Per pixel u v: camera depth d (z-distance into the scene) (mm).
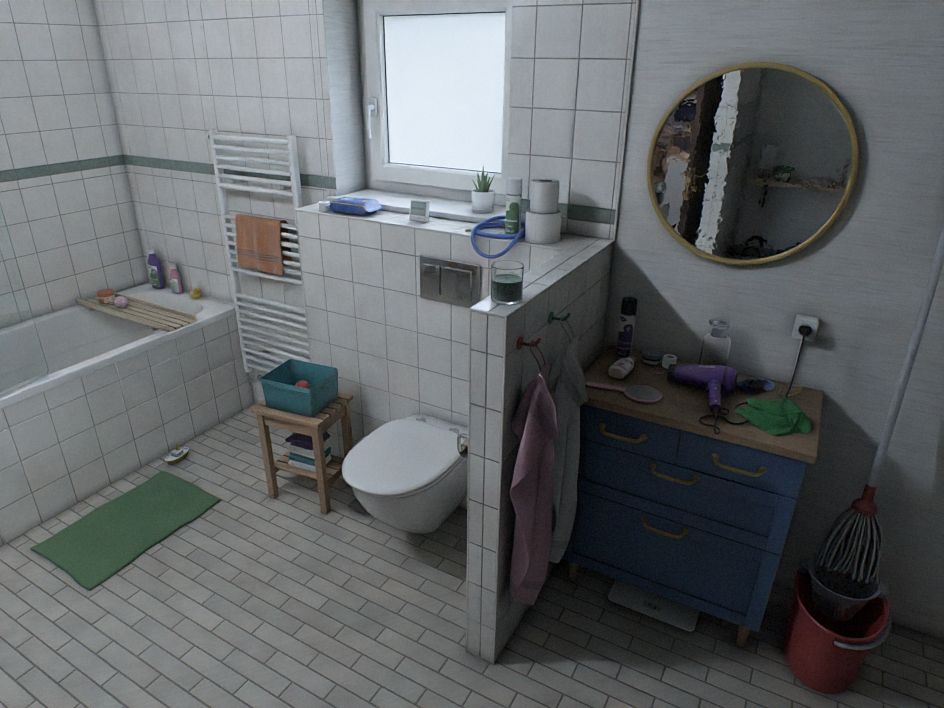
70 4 2879
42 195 2961
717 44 1771
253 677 1917
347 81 2563
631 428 1891
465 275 2217
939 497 1905
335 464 2692
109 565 2323
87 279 3241
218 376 3199
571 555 2191
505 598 1929
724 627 2108
